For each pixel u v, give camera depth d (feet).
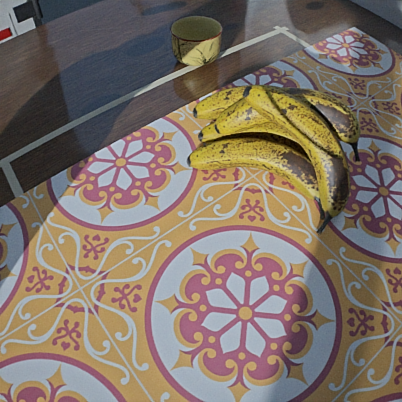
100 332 1.077
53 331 1.074
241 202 1.358
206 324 1.093
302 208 1.339
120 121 1.627
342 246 1.242
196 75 1.821
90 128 1.605
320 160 1.190
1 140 1.578
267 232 1.282
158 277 1.187
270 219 1.313
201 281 1.178
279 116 1.155
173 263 1.217
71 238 1.274
